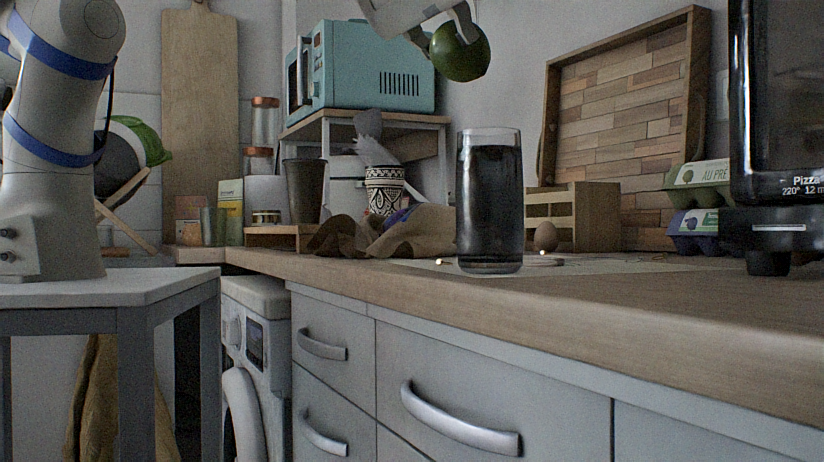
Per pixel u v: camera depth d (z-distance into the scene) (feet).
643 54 3.955
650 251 3.732
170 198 7.192
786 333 0.918
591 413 1.368
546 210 4.194
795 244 1.778
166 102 7.220
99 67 2.849
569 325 1.353
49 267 2.771
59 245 2.813
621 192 4.031
